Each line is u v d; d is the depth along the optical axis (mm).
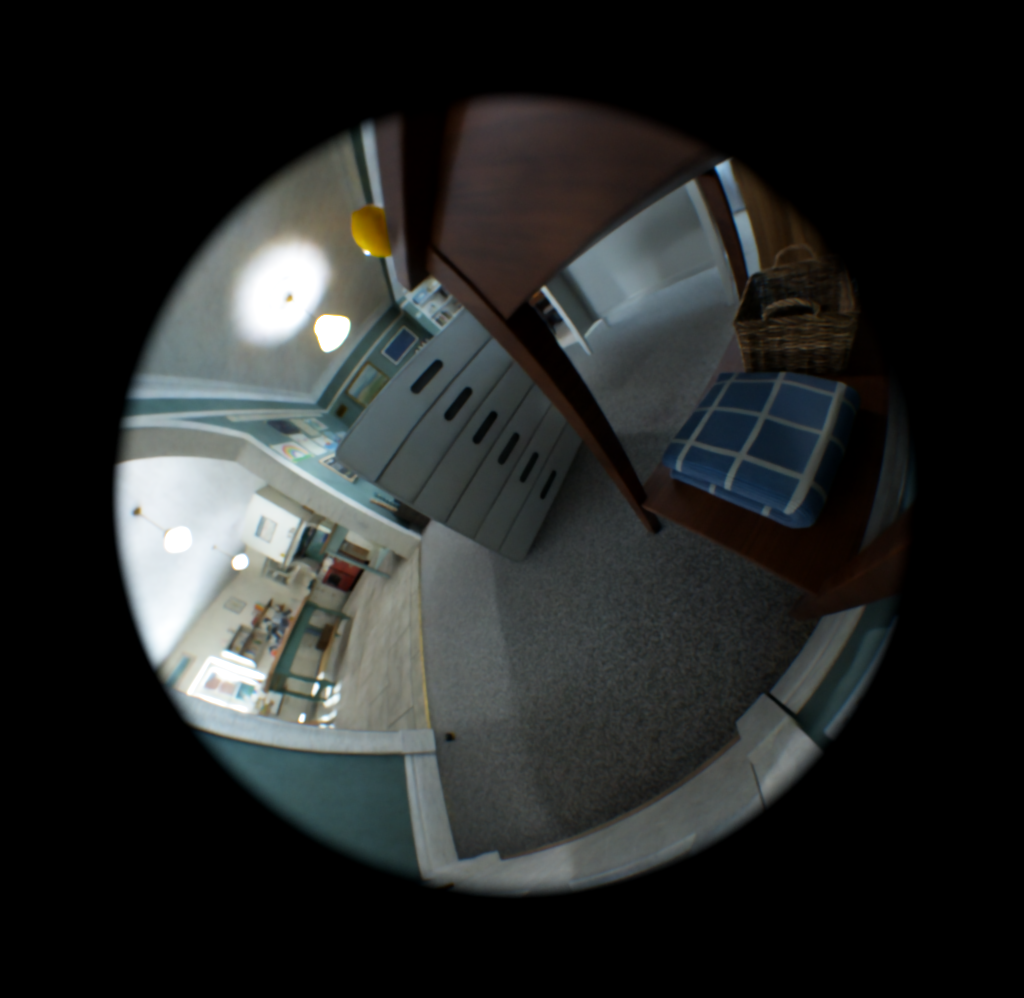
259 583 3613
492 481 822
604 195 63
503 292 186
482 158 65
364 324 2995
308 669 2834
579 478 1004
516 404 856
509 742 503
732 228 303
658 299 1427
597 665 508
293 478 1505
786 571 219
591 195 66
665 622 456
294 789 233
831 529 184
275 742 301
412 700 914
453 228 132
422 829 321
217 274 548
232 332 979
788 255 359
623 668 458
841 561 158
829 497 200
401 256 160
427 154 62
